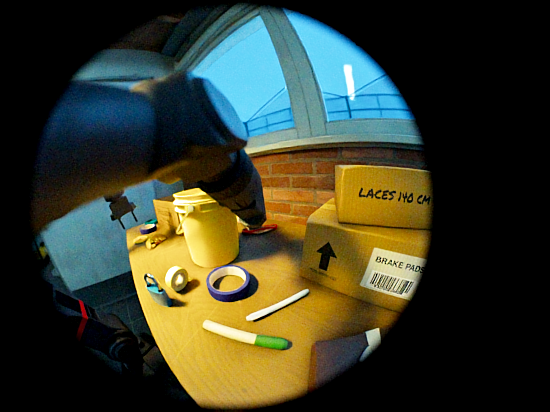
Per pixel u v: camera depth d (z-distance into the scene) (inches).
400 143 7.81
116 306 33.76
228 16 15.17
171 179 6.57
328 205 11.61
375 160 11.94
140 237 22.28
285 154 22.58
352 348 2.78
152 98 2.13
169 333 6.36
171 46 32.75
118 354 6.81
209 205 11.89
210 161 5.72
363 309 5.11
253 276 11.82
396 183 4.46
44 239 17.66
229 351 5.26
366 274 5.72
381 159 11.18
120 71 27.77
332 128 16.06
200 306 8.92
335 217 8.76
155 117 2.25
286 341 4.96
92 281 29.97
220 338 6.20
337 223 7.78
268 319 7.21
